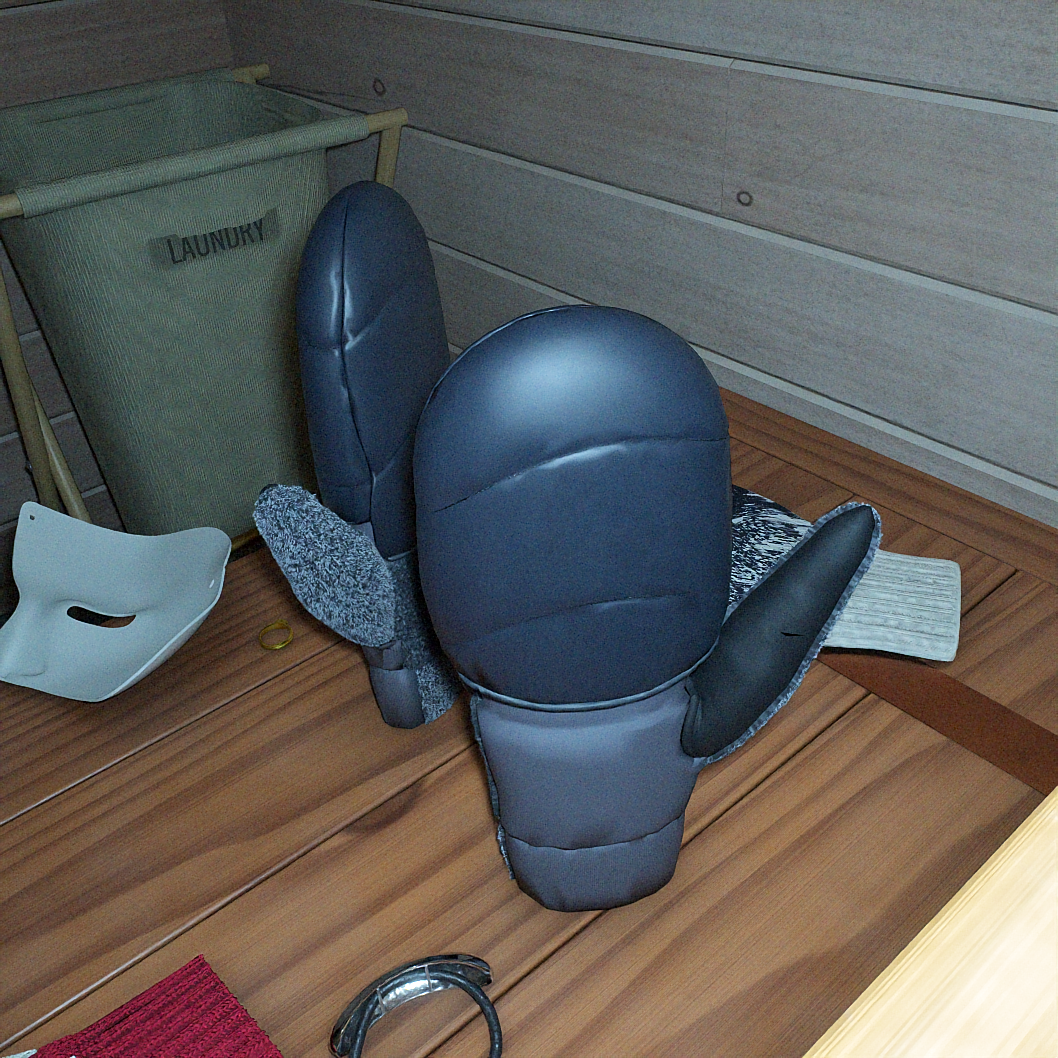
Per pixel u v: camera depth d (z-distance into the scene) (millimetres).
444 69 1033
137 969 448
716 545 359
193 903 474
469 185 1079
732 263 855
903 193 714
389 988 426
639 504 336
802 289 812
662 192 881
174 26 1286
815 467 745
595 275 988
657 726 400
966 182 677
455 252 1155
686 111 826
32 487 1409
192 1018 416
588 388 316
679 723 407
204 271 1016
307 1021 425
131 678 545
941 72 660
